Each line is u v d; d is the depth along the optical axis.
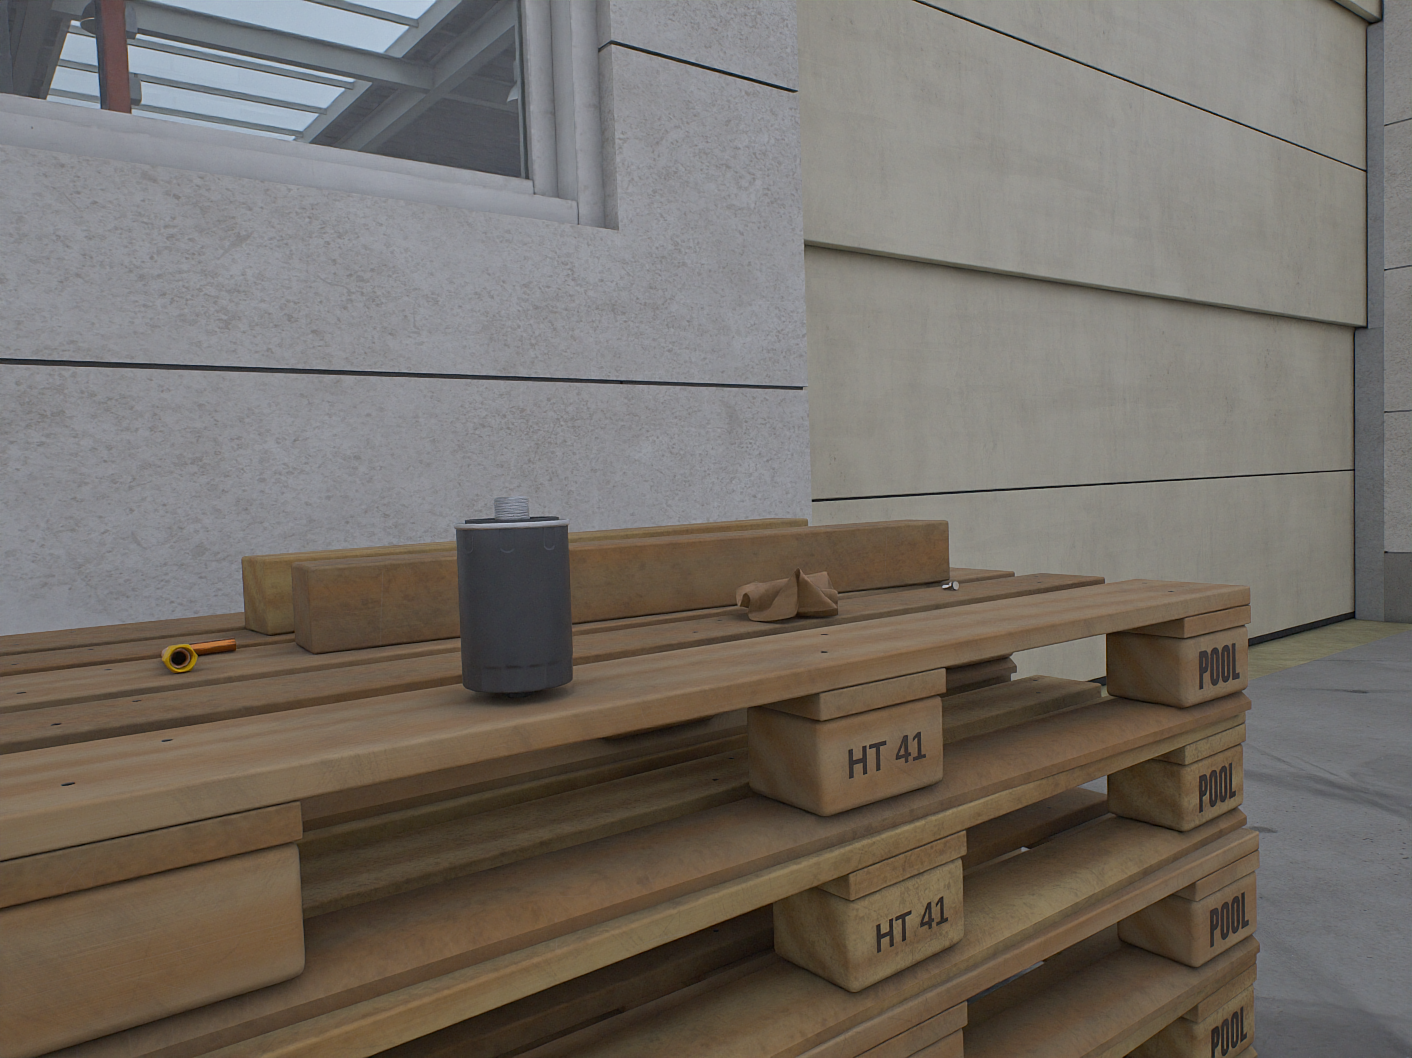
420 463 1.627
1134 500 3.425
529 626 0.679
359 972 0.590
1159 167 3.384
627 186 1.853
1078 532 3.230
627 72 1.848
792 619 1.044
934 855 0.866
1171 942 1.144
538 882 0.695
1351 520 4.503
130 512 1.382
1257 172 3.800
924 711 0.863
